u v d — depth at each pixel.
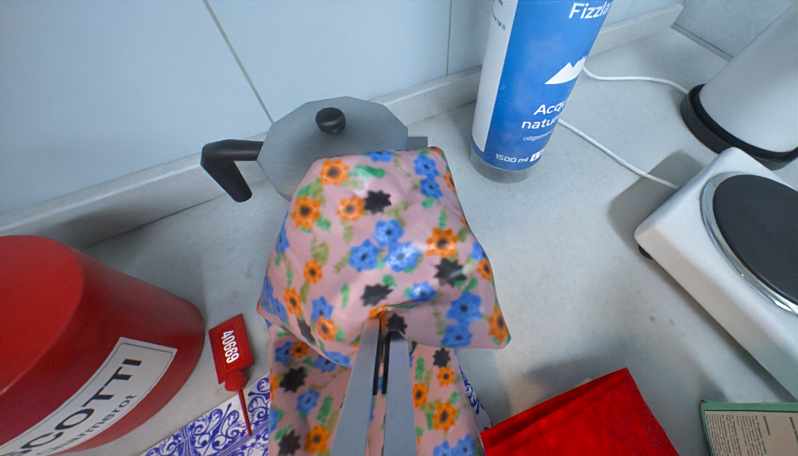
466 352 0.260
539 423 0.208
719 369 0.285
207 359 0.231
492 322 0.150
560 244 0.336
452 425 0.213
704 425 0.250
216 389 0.221
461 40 0.378
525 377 0.256
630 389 0.244
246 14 0.230
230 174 0.203
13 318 0.140
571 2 0.201
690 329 0.303
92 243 0.262
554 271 0.316
